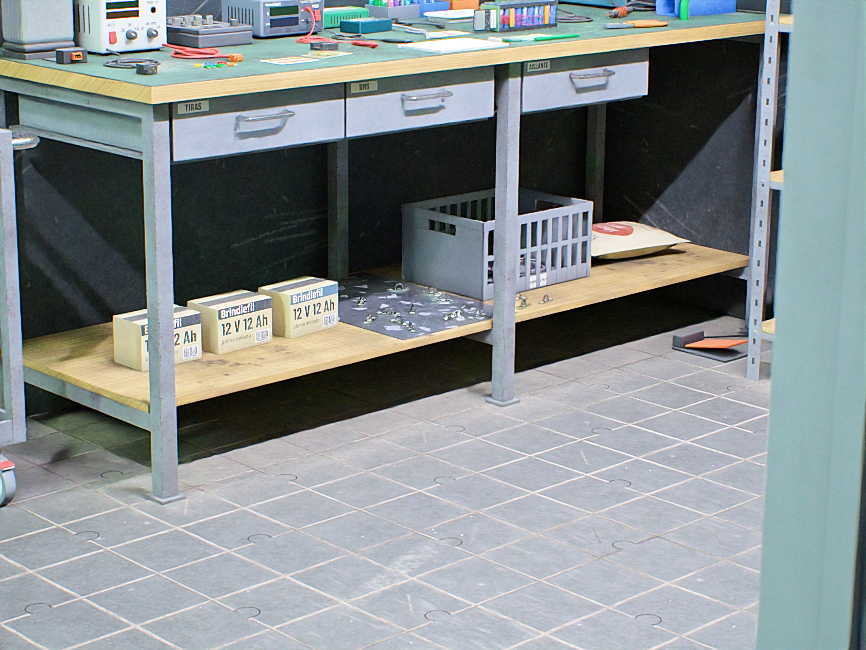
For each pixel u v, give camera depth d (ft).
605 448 14.067
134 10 13.426
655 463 13.753
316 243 16.345
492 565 11.856
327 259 16.467
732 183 17.486
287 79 12.726
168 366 12.667
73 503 12.833
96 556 11.931
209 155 12.564
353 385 15.524
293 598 11.329
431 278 15.978
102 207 14.752
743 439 14.289
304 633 10.850
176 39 13.980
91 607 11.172
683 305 18.150
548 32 15.078
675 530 12.465
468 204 16.607
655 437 14.313
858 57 4.618
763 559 5.150
